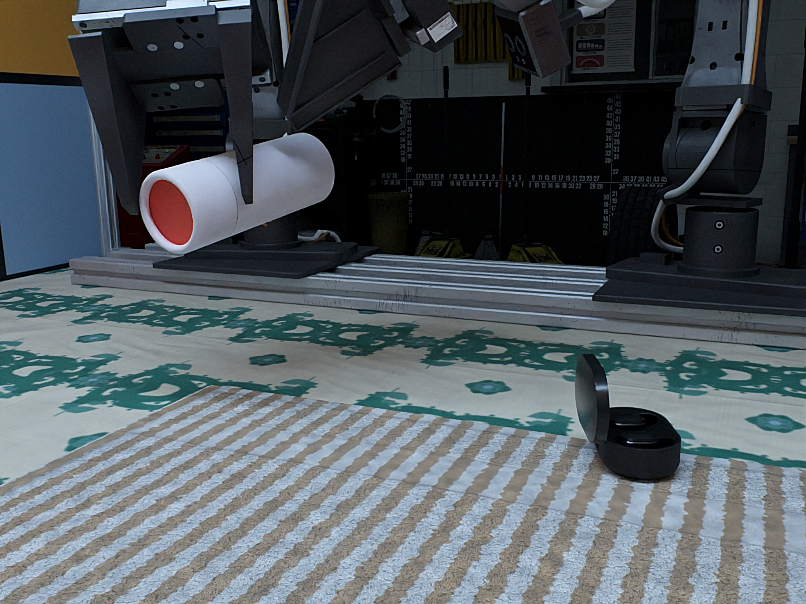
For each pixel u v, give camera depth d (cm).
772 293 66.9
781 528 35.4
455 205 615.0
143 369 61.6
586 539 34.8
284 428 48.0
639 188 359.0
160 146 514.0
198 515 37.4
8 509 38.3
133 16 44.3
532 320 72.8
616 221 343.5
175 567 33.0
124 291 91.2
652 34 537.3
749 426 48.3
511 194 594.8
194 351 66.4
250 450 44.9
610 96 551.5
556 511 37.3
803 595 30.4
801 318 63.5
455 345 66.9
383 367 61.2
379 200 587.4
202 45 46.1
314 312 79.5
